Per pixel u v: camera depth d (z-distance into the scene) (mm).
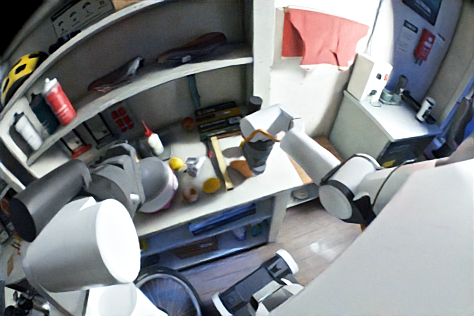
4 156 217
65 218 87
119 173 181
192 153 766
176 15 394
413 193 76
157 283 1257
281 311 60
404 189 84
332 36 558
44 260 68
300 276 1315
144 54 487
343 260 68
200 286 1269
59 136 371
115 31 326
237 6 438
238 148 777
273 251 1401
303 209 1564
